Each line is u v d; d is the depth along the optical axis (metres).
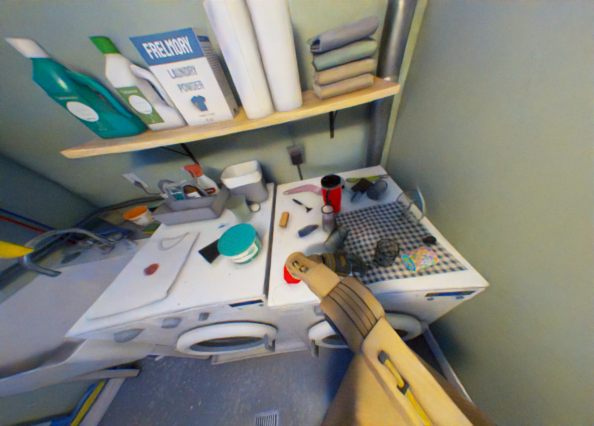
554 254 0.499
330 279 0.290
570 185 0.451
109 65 0.665
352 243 0.689
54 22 0.761
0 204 1.053
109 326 0.660
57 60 0.826
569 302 0.503
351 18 0.757
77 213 1.264
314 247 0.709
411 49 0.838
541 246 0.516
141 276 0.760
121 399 1.319
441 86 0.711
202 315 0.668
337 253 0.470
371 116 0.948
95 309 0.684
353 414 0.372
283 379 1.179
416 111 0.857
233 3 0.509
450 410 0.211
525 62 0.492
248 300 0.633
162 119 0.760
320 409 1.073
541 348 0.591
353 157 1.188
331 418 0.379
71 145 1.051
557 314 0.531
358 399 0.382
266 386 1.175
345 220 0.782
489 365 0.782
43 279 1.071
